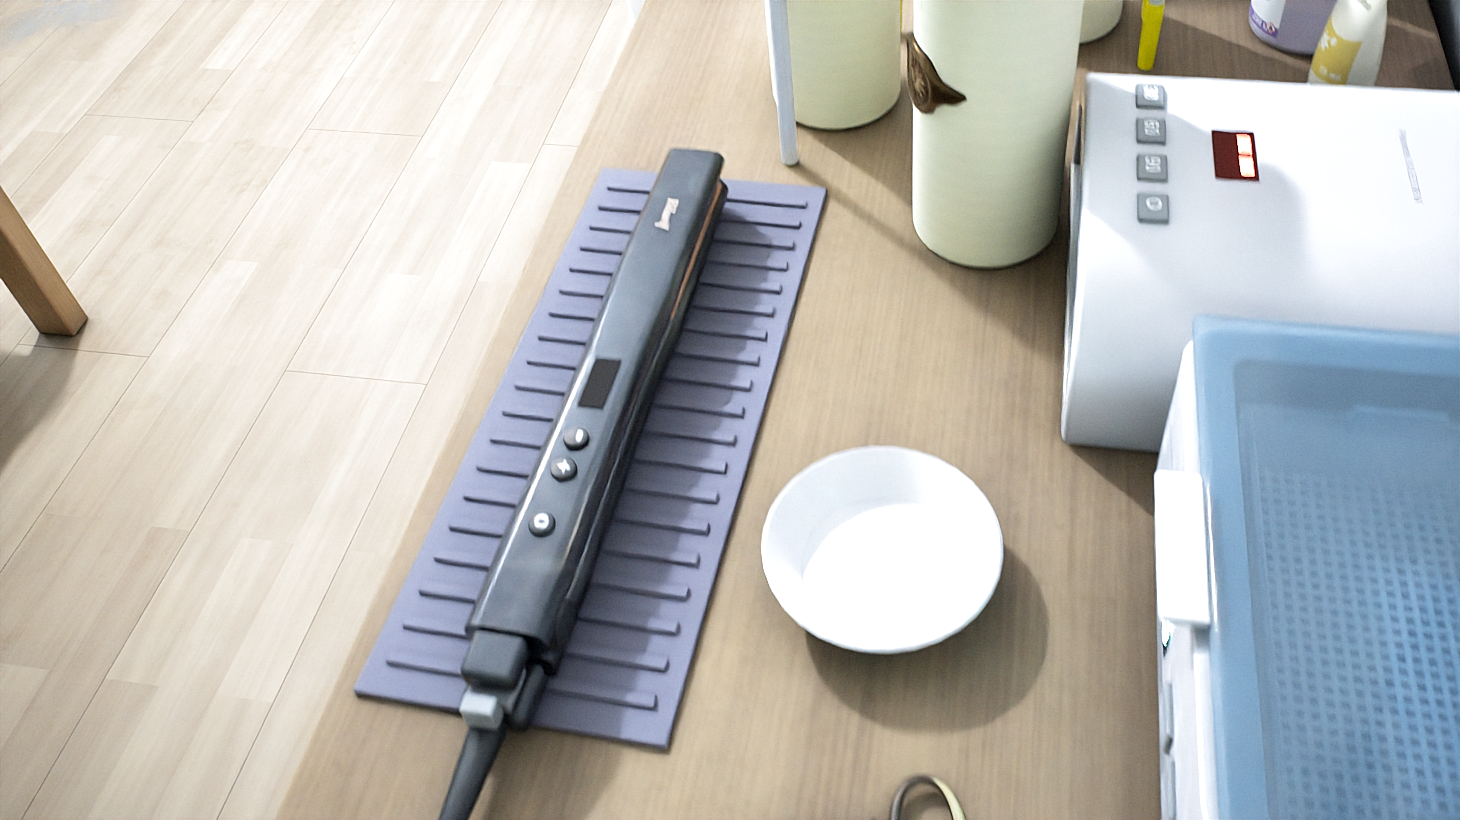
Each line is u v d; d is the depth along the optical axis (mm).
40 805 1246
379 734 460
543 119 1962
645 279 558
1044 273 600
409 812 439
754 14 766
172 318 1708
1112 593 481
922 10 526
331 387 1604
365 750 456
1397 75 688
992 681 459
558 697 462
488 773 432
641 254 570
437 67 2077
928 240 610
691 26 762
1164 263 491
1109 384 499
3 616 1399
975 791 432
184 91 2073
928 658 467
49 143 1998
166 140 1984
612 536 509
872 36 646
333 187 1879
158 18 2233
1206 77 697
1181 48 716
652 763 446
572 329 590
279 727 1287
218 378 1627
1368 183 506
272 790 1242
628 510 517
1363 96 546
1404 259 480
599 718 455
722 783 439
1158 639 446
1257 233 492
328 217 1833
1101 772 434
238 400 1598
